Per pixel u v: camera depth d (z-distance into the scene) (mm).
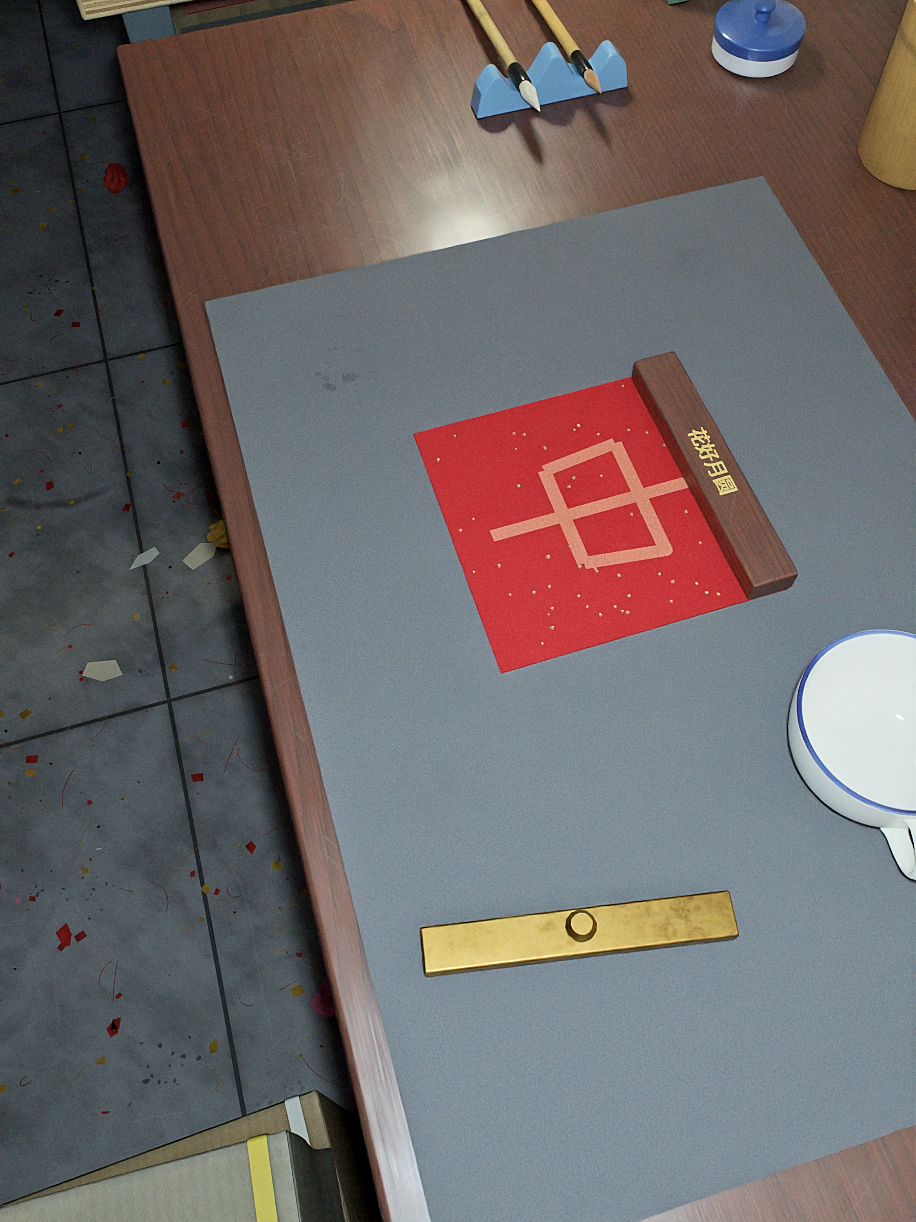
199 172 789
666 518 639
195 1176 680
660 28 860
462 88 829
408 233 757
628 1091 495
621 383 687
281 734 582
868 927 528
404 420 677
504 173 785
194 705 1419
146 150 800
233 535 642
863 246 746
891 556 626
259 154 797
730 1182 477
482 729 579
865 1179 480
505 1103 493
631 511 642
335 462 662
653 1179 478
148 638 1466
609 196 772
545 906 535
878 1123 488
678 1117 490
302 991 1249
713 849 547
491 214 765
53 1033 1231
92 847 1332
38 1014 1241
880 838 549
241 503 653
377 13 873
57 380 1679
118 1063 1215
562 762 570
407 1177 482
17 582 1510
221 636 1466
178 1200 674
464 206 769
